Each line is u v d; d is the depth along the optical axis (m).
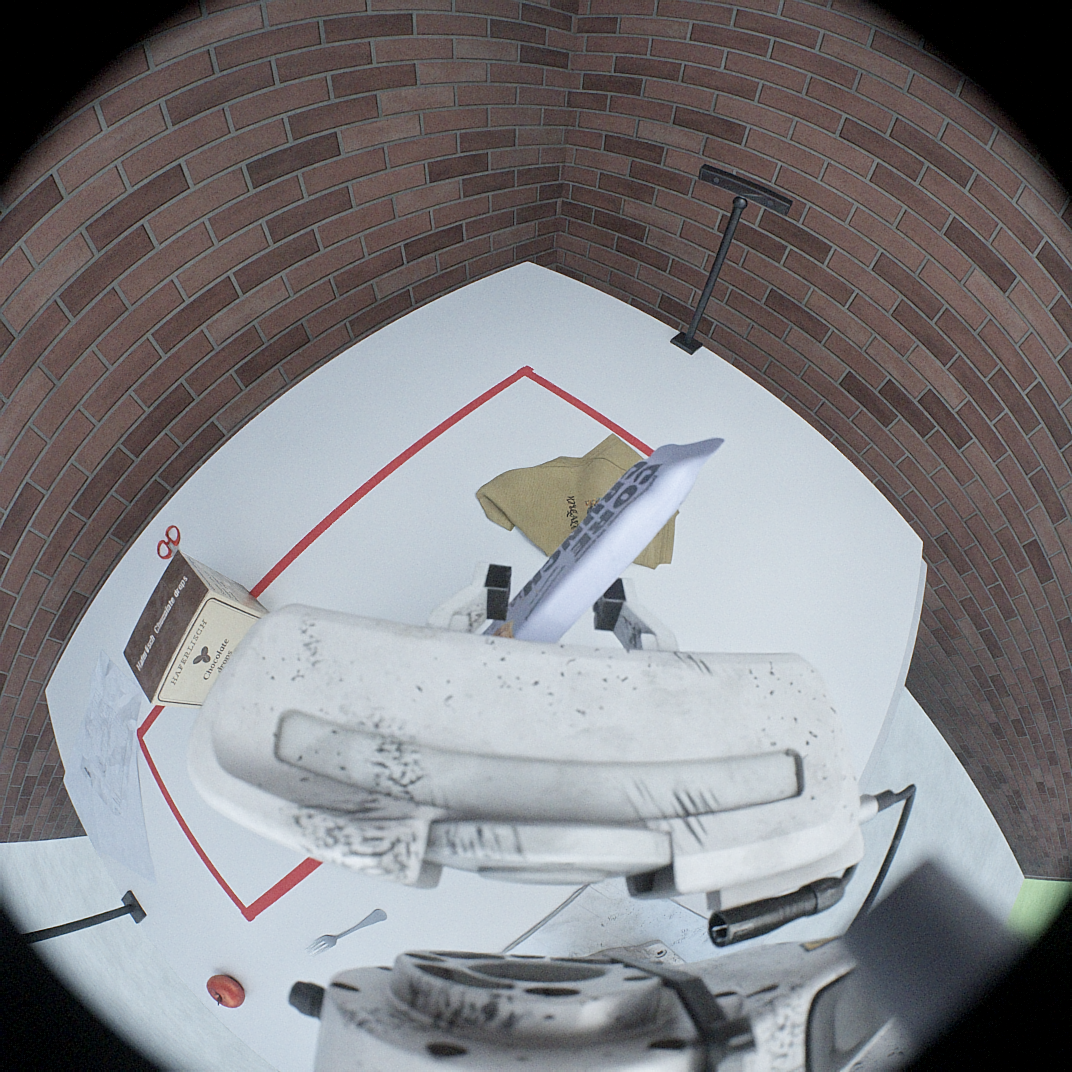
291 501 0.518
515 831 0.053
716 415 0.626
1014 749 0.559
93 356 0.304
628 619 0.136
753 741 0.080
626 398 0.626
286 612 0.102
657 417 0.611
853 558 0.516
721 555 0.507
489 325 0.707
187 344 0.494
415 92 0.378
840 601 0.481
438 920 0.291
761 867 0.051
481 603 0.138
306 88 0.233
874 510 0.565
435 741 0.078
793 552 0.515
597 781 0.075
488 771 0.075
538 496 0.518
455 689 0.090
